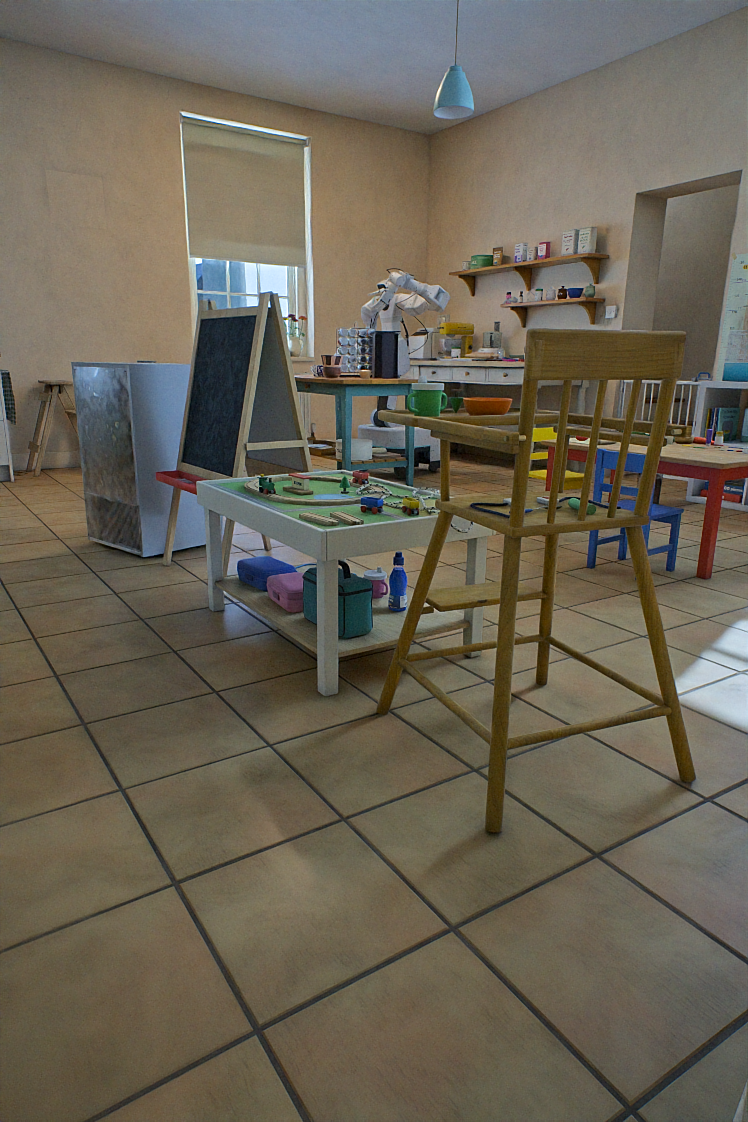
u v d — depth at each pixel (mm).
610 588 3028
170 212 6053
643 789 1612
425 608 1820
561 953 1168
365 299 7195
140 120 5792
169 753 1730
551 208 6070
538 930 1213
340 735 1819
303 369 7002
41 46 5349
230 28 4968
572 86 5759
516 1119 920
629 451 3357
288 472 3089
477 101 6268
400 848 1406
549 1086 961
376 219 7069
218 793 1575
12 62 5285
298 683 2106
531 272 6325
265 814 1504
